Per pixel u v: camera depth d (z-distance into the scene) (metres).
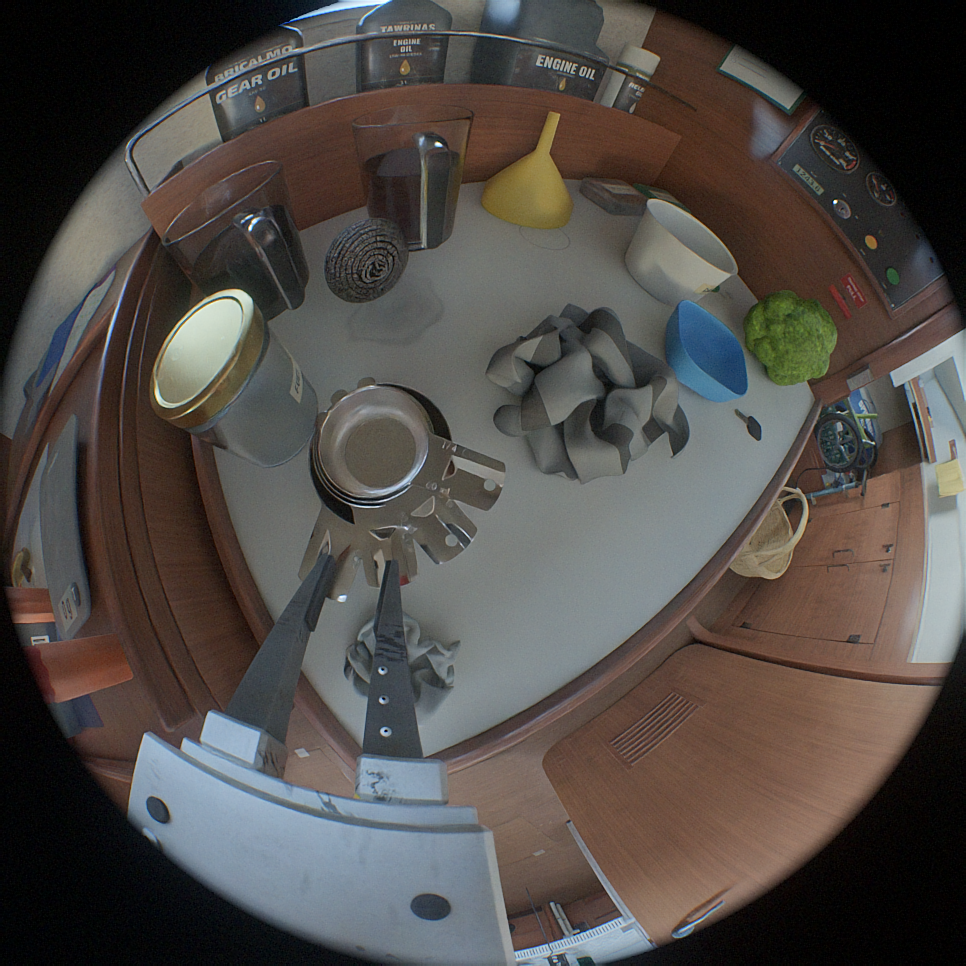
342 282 0.190
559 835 0.781
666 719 0.726
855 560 0.601
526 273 0.268
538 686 0.194
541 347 0.189
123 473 0.096
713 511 0.245
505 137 0.232
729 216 0.313
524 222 0.281
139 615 0.074
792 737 0.297
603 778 0.616
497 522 0.215
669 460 0.247
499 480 0.163
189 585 0.131
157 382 0.092
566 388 0.194
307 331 0.223
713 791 0.333
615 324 0.204
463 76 0.180
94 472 0.068
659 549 0.229
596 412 0.242
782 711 0.403
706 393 0.246
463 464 0.161
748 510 0.254
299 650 0.071
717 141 0.195
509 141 0.241
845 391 0.275
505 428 0.214
